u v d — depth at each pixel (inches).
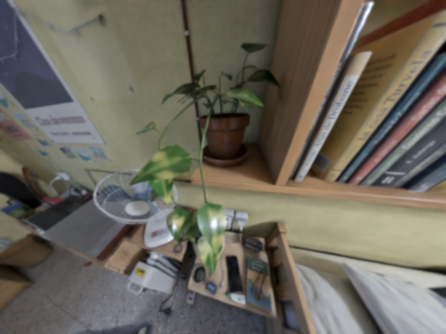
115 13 10.22
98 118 18.80
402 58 3.83
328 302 15.13
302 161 6.77
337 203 17.65
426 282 18.18
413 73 3.81
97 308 31.60
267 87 10.75
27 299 33.42
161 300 32.80
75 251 22.44
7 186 35.52
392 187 6.38
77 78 15.21
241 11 8.54
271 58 9.71
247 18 8.69
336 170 6.74
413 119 4.38
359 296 15.41
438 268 21.45
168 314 29.68
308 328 12.20
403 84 4.03
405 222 16.66
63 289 35.44
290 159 6.04
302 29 4.78
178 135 17.13
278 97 7.59
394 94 4.25
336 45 3.35
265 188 7.62
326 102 4.84
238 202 23.42
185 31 9.82
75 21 11.25
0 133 31.87
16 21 12.40
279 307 19.90
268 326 25.74
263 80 7.17
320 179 7.55
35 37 13.05
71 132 22.82
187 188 24.65
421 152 4.98
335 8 3.04
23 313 30.82
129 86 14.29
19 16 12.02
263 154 11.11
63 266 41.27
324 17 3.46
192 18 9.39
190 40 10.31
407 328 11.13
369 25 7.45
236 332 27.05
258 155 11.56
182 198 27.64
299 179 7.40
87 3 10.18
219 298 18.61
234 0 8.28
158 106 15.07
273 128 8.40
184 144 17.87
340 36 3.22
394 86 4.13
